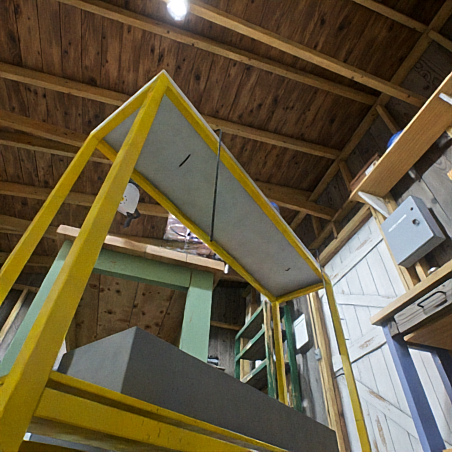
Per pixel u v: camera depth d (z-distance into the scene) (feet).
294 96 9.232
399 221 6.700
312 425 2.513
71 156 9.327
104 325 5.158
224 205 3.347
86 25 7.272
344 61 8.632
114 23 7.309
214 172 3.036
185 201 3.321
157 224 12.693
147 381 1.362
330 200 10.858
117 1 7.002
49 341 0.928
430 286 4.420
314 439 2.448
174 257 3.817
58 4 6.914
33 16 7.022
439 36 7.361
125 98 8.433
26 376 0.844
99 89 8.292
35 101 8.432
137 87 8.481
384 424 6.494
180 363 1.568
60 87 7.810
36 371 0.869
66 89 7.864
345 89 8.923
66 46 7.544
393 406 6.324
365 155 9.487
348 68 6.807
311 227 11.741
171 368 1.505
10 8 6.865
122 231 12.752
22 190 10.225
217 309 16.033
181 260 3.827
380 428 6.566
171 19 7.387
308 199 11.966
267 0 7.333
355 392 3.283
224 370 13.187
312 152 10.320
